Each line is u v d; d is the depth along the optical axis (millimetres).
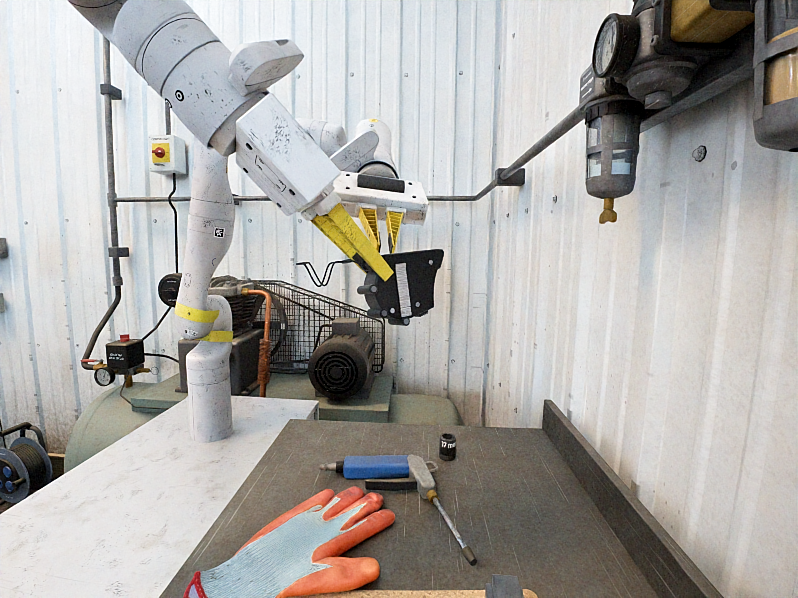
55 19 1632
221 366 852
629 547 421
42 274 1782
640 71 350
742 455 345
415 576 397
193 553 420
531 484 559
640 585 380
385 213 533
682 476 427
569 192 783
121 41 281
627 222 561
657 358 463
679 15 296
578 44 735
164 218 1703
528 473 587
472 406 1689
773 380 315
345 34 1545
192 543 553
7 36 1638
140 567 504
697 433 402
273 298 1584
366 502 493
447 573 401
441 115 1574
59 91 1670
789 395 301
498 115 1492
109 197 1613
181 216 1700
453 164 1578
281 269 1697
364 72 1570
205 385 834
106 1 298
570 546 437
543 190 891
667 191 442
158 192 1694
